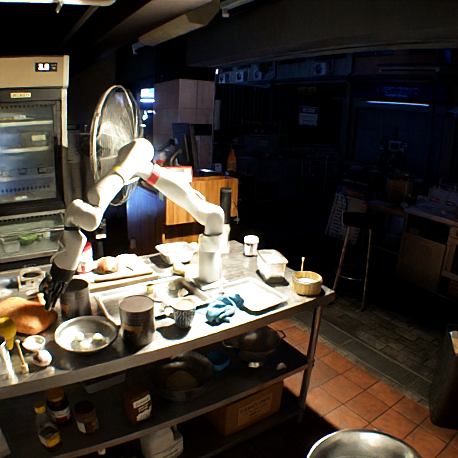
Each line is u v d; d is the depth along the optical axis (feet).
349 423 5.899
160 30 5.958
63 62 7.648
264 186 22.243
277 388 5.457
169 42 10.377
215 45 8.639
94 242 14.505
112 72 14.871
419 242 10.300
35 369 3.097
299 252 14.467
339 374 7.300
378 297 10.804
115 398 4.451
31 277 4.706
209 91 10.681
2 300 4.218
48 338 3.614
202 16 5.262
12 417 3.805
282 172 20.978
